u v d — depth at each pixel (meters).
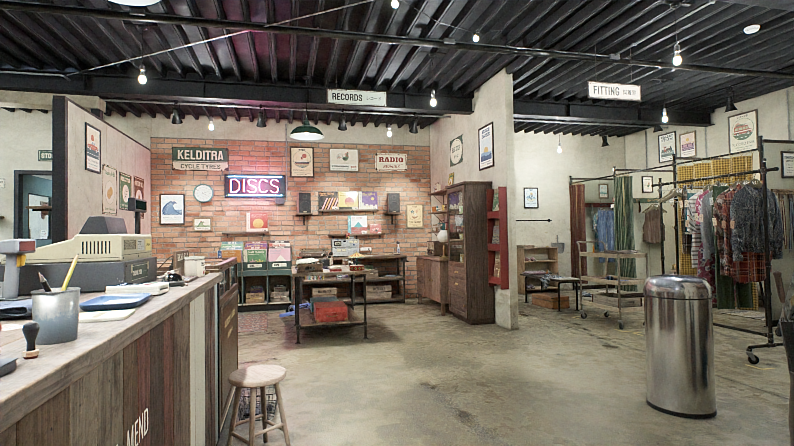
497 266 5.146
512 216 4.988
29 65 4.635
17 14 3.551
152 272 1.897
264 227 6.897
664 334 2.648
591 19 3.902
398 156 7.484
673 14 3.783
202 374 1.852
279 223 6.994
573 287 8.182
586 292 7.491
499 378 3.323
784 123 5.836
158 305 1.225
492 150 5.286
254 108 6.457
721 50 4.455
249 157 6.913
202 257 2.063
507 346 4.244
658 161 7.816
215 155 6.788
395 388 3.147
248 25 3.658
